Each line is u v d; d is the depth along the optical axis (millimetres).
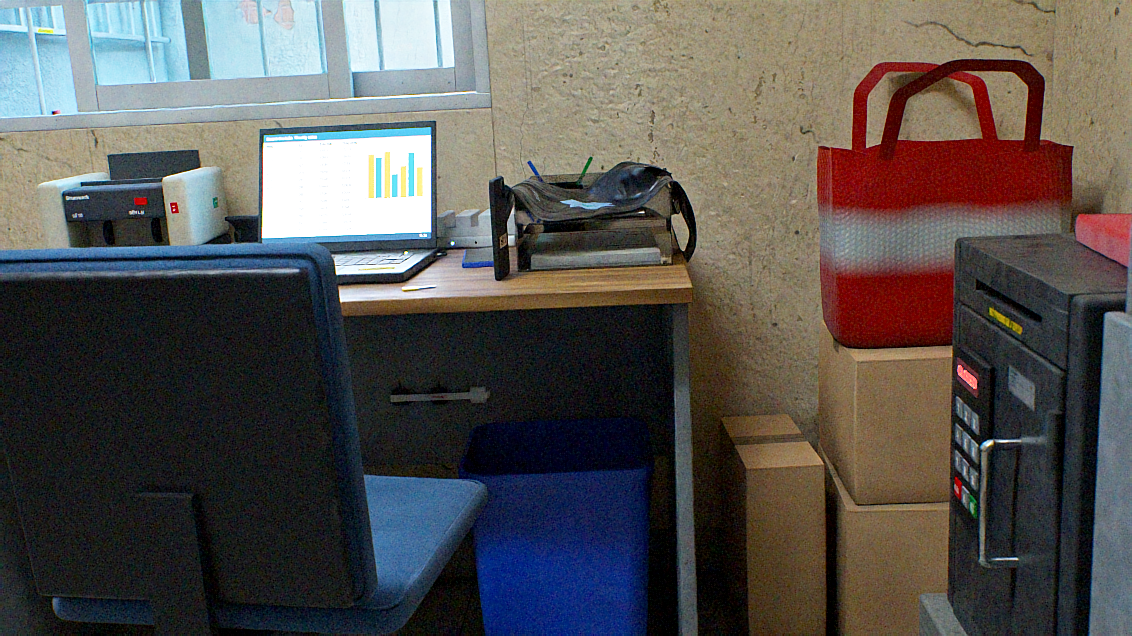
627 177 1968
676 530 1841
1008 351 1251
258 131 2232
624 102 2181
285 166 2003
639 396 2252
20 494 1287
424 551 1454
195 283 1161
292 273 1138
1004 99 2141
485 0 2155
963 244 1415
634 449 2086
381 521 1547
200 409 1207
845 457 1974
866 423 1886
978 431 1330
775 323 2259
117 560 1290
